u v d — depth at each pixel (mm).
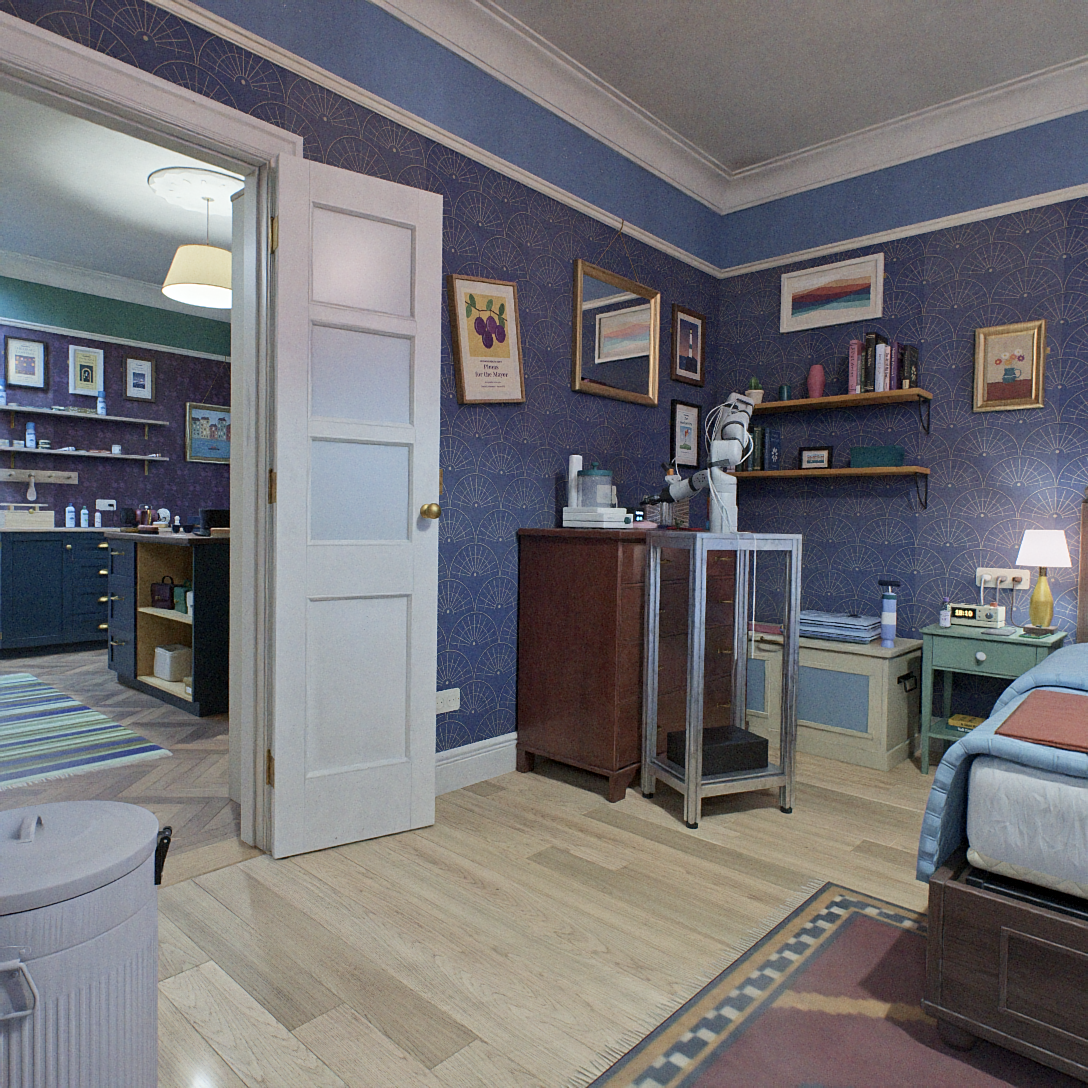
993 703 3278
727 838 2440
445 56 2711
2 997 899
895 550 3547
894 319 3540
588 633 2807
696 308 3993
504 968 1714
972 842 1462
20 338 5492
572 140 3229
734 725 2867
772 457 3815
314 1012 1551
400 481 2402
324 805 2293
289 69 2269
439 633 2775
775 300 3939
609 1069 1397
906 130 3427
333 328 2273
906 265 3502
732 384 4111
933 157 3421
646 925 1907
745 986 1654
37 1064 918
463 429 2829
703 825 2541
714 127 3506
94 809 1129
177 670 4127
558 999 1607
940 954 1456
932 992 1466
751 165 3873
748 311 4043
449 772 2810
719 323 4161
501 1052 1447
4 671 4784
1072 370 3075
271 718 2281
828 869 2233
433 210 2416
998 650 2914
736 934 1873
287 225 2179
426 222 2405
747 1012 1567
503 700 3030
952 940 1441
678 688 3032
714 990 1638
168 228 4864
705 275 4048
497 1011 1564
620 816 2608
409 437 2399
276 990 1621
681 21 2767
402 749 2436
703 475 3066
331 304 2257
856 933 1877
